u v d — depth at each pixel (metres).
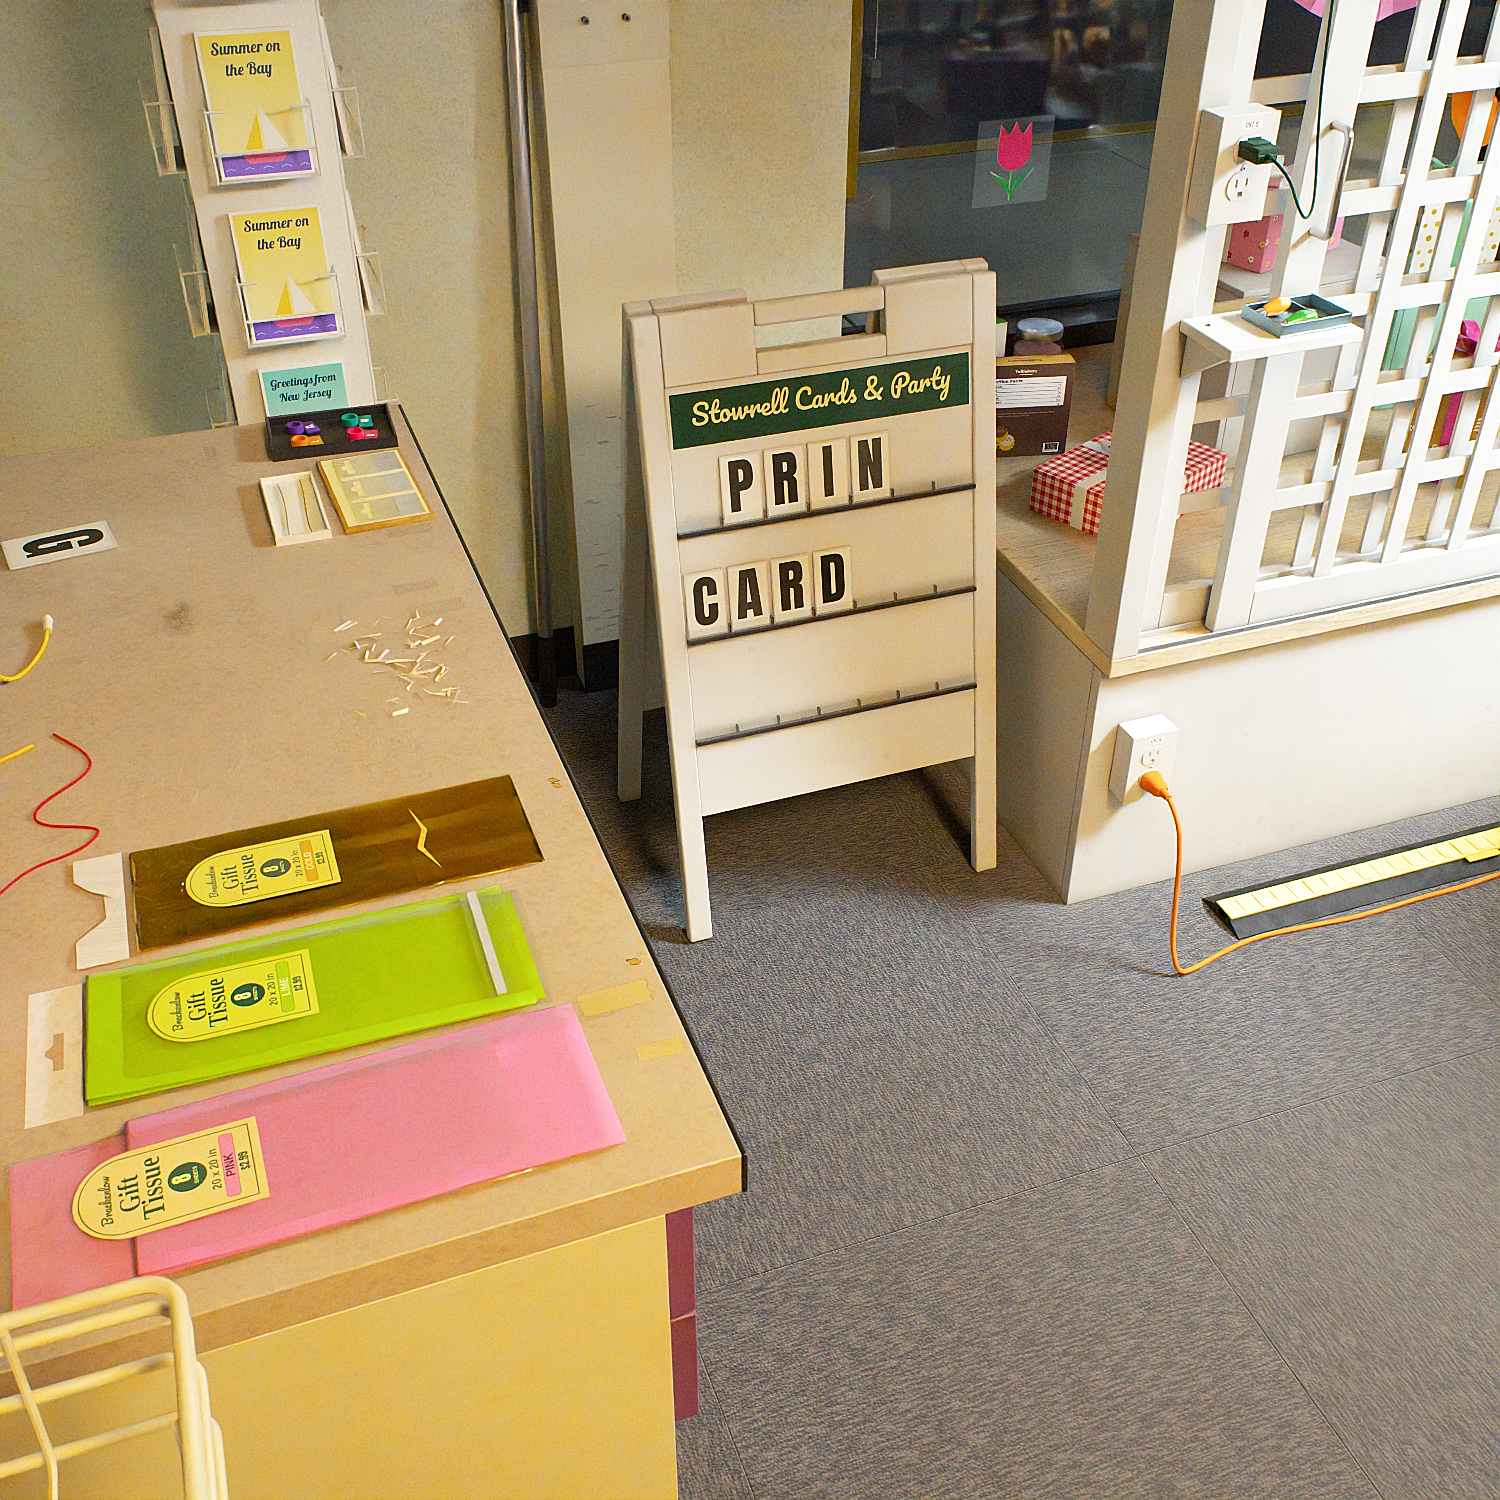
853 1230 1.957
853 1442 1.735
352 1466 0.938
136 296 2.345
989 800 2.452
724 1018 2.246
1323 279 2.508
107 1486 0.873
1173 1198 1.998
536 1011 0.993
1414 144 1.901
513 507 2.738
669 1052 0.972
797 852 2.543
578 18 2.281
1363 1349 1.830
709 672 2.210
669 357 2.020
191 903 1.076
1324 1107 2.119
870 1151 2.056
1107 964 2.337
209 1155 0.894
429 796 1.172
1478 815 2.625
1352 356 2.086
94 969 1.030
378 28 2.264
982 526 2.266
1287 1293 1.888
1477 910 2.436
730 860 2.527
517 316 2.558
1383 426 2.775
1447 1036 2.224
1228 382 2.540
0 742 1.232
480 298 2.522
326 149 1.865
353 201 2.377
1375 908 2.439
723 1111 0.936
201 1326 0.831
